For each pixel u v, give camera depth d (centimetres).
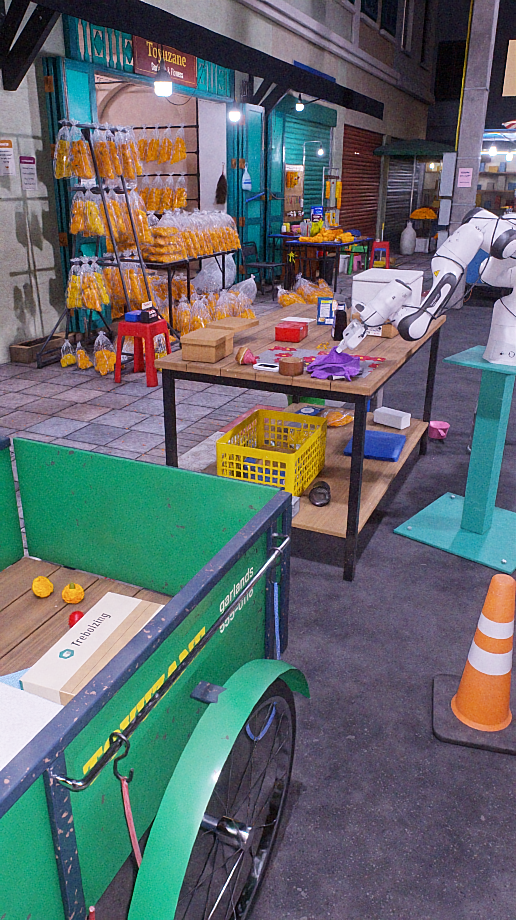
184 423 424.7
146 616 137.4
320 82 716.8
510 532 292.4
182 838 97.4
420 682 205.4
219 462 273.7
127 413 441.7
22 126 534.7
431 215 1471.0
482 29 713.4
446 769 174.8
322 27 1020.0
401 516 308.2
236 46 540.7
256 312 790.9
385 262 1259.0
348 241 821.2
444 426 408.8
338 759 177.5
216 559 119.5
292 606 241.8
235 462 270.8
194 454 375.5
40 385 500.4
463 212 782.8
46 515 180.5
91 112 570.2
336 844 154.5
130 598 143.4
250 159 855.2
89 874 94.8
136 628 133.6
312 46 1037.0
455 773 173.6
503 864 150.2
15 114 526.2
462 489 336.3
